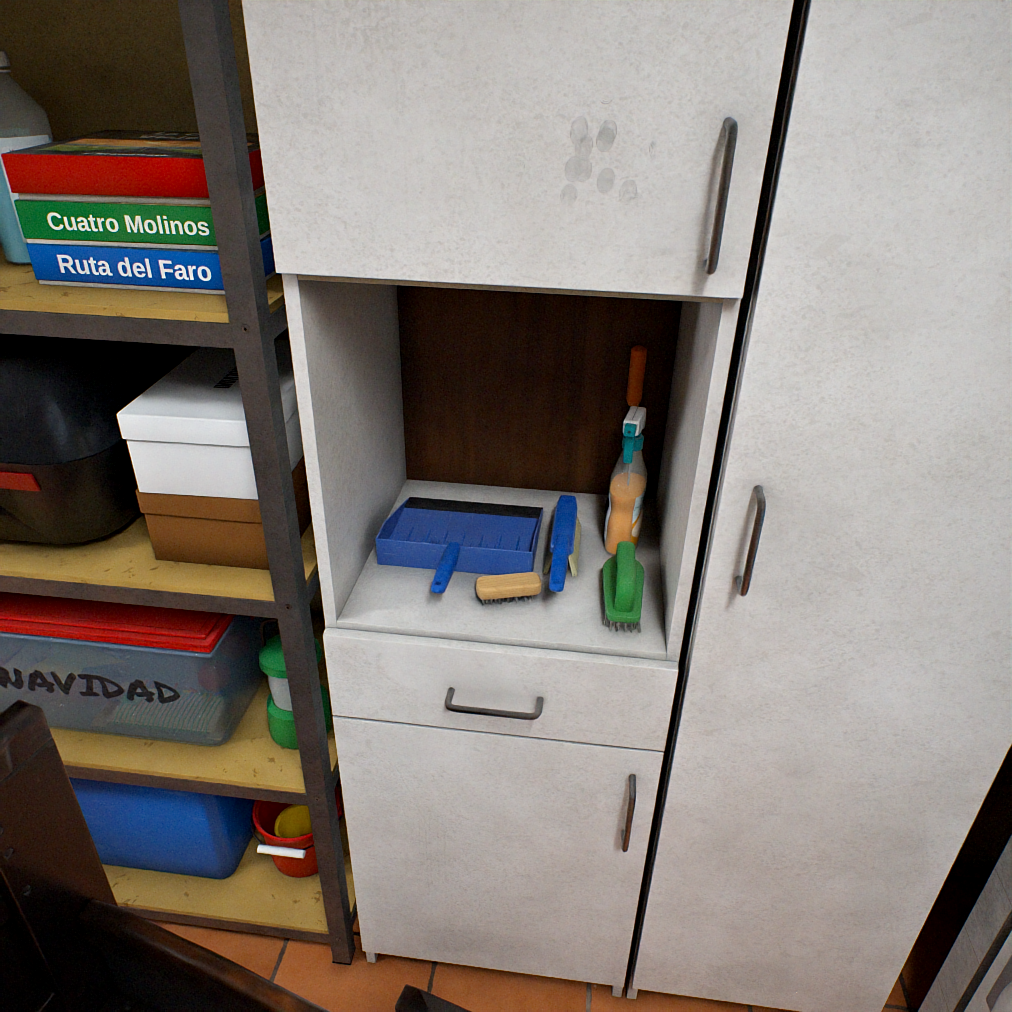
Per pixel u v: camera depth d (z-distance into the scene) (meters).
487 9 0.714
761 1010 1.508
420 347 1.357
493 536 1.322
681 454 1.104
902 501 0.906
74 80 1.241
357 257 0.842
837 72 0.705
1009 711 1.038
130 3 1.177
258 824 1.547
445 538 1.312
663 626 1.135
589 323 1.300
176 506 1.119
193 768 1.348
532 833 1.280
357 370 1.132
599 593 1.199
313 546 1.218
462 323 1.327
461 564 1.231
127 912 1.005
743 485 0.921
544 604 1.173
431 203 0.805
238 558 1.158
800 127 0.730
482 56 0.733
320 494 1.024
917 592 0.964
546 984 1.541
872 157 0.735
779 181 0.755
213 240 0.944
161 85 1.229
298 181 0.810
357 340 1.120
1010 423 0.845
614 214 0.788
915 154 0.729
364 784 1.271
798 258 0.788
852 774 1.129
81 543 1.212
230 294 0.891
